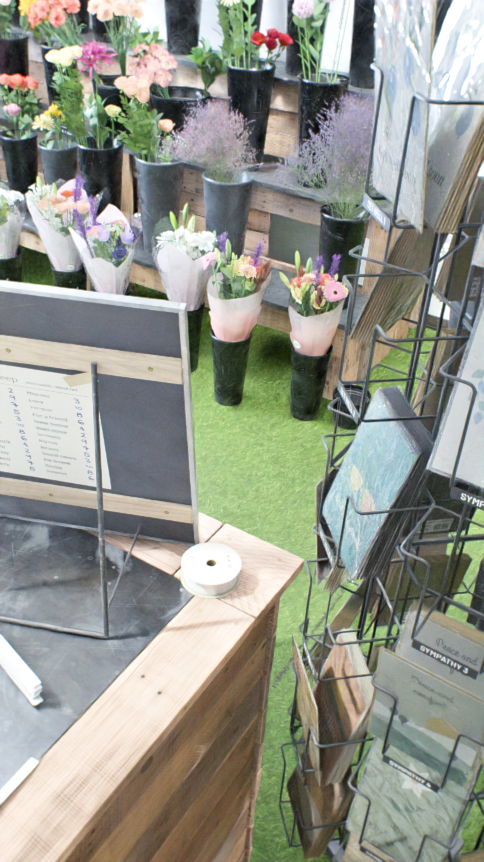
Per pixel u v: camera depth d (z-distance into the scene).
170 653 1.084
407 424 0.822
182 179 3.627
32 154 3.788
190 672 1.060
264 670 1.362
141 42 3.488
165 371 0.962
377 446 0.856
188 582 1.182
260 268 2.964
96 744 0.966
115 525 1.257
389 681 0.851
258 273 2.974
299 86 3.152
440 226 0.645
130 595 1.167
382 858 1.092
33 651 1.075
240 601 1.169
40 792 0.912
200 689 1.049
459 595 2.453
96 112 3.510
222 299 3.019
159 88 3.411
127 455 1.113
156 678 1.049
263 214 3.509
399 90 0.639
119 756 0.954
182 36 3.648
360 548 0.856
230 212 3.220
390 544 0.847
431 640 0.871
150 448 1.091
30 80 3.662
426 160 0.613
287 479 2.896
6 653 1.017
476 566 2.557
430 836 0.933
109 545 1.251
